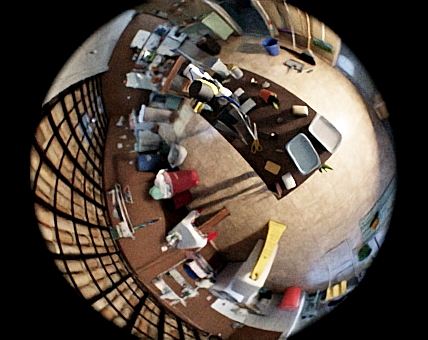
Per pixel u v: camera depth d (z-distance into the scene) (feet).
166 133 9.631
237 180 5.397
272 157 1.901
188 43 5.685
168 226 6.762
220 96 0.838
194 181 7.023
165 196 5.465
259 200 4.743
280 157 1.793
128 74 6.163
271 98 1.461
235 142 2.386
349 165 1.705
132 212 5.747
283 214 3.982
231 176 5.598
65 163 1.430
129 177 7.232
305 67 1.803
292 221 3.680
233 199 5.742
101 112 6.458
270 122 1.782
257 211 4.874
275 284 4.005
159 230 6.151
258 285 2.087
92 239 1.903
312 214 3.017
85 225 1.889
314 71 1.603
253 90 1.810
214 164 6.224
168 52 6.560
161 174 5.744
